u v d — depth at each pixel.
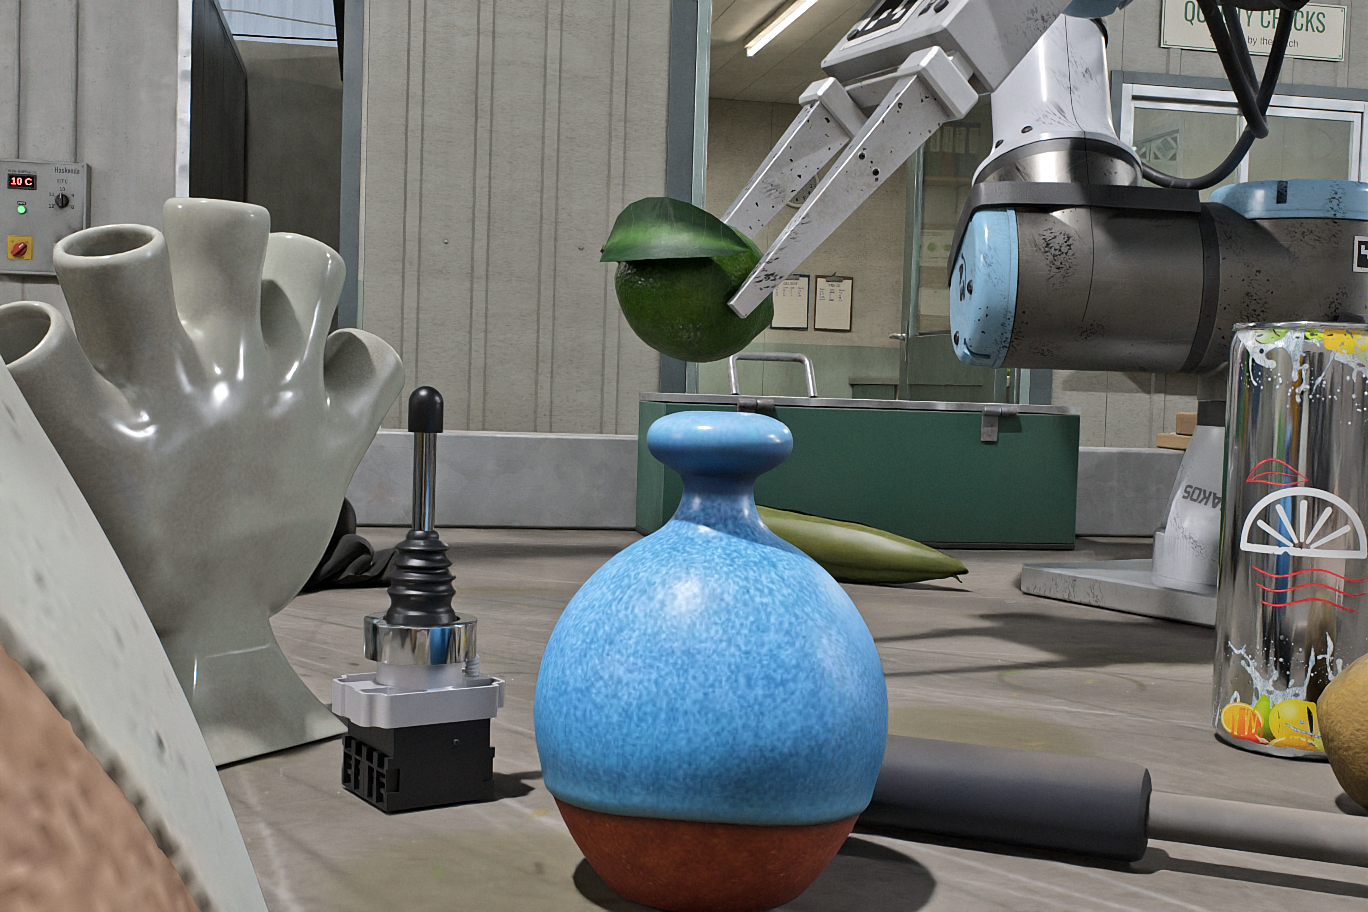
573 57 4.434
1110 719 0.535
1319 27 4.869
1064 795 0.365
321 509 0.472
